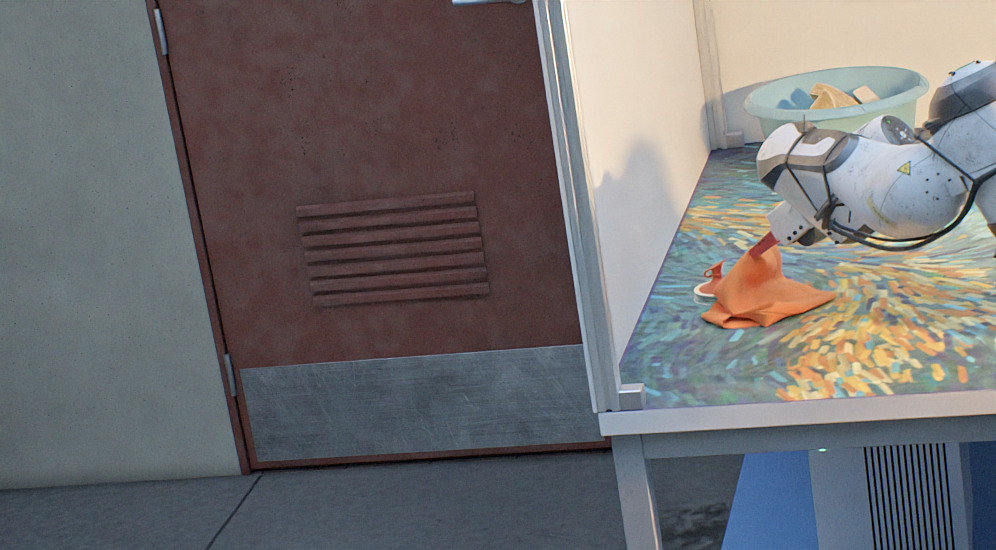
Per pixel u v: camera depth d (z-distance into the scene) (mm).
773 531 3628
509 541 4306
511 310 4608
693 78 3763
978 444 3848
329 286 4665
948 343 2787
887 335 2849
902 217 2416
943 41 3783
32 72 4646
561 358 4620
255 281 4707
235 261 4701
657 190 3308
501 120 4471
